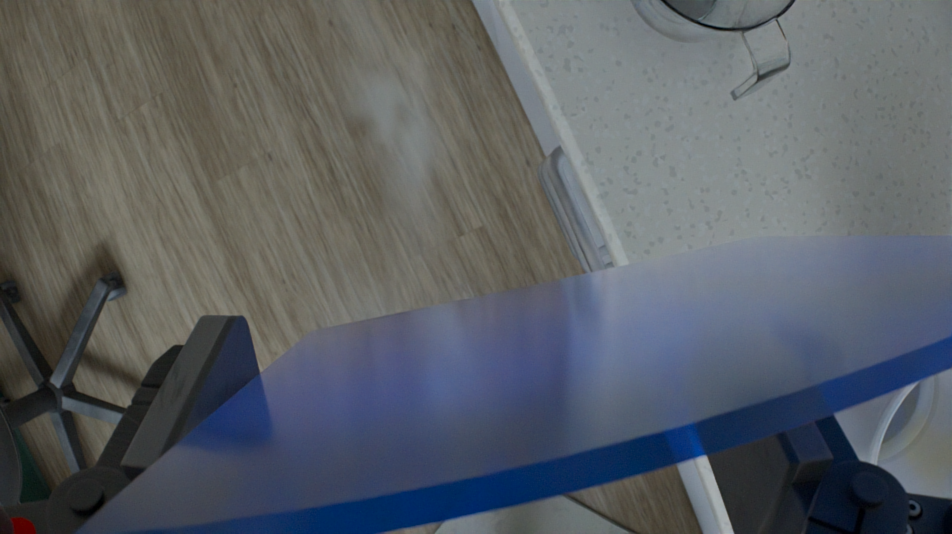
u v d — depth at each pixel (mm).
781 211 292
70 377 1219
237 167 1233
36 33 1236
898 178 284
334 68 1193
